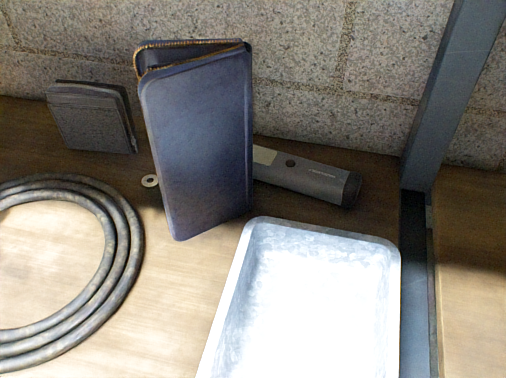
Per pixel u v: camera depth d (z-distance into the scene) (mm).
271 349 392
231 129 405
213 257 463
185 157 395
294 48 521
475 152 564
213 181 437
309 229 425
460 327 410
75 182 521
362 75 523
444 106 458
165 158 384
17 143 586
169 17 529
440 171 550
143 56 381
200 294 434
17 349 385
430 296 609
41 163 560
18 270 453
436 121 474
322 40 505
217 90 368
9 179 541
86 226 491
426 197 558
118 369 384
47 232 486
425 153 508
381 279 420
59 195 509
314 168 516
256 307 420
